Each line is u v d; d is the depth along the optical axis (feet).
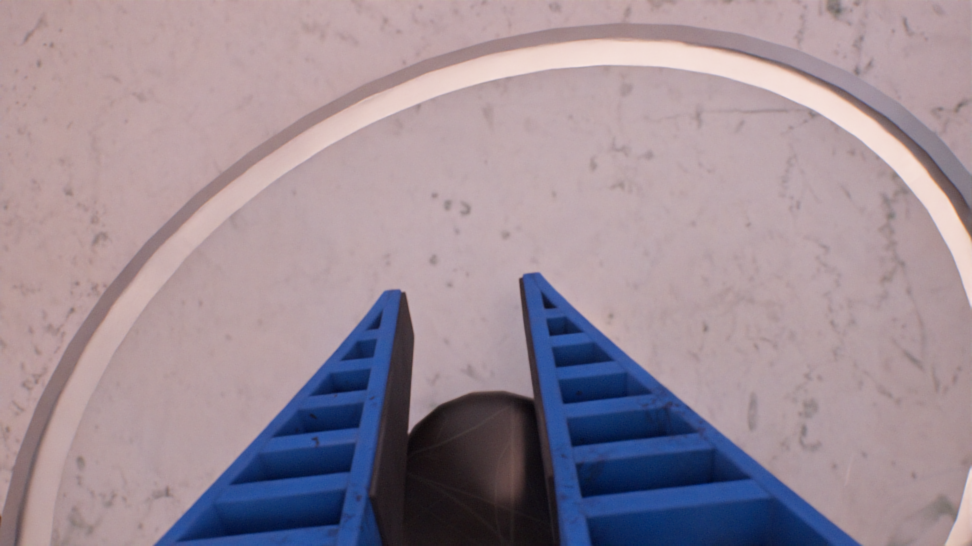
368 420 0.415
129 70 0.771
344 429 0.411
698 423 0.377
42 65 0.778
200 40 0.770
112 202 0.757
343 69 0.756
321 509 0.375
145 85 0.768
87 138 0.766
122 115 0.767
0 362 0.747
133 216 0.754
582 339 0.463
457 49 0.751
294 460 0.406
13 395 0.742
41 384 0.742
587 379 0.429
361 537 0.341
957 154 0.708
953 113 0.712
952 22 0.721
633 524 0.335
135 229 0.753
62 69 0.776
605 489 0.373
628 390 0.432
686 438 0.369
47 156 0.767
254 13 0.769
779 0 0.735
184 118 0.762
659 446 0.366
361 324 0.516
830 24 0.729
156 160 0.759
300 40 0.763
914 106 0.715
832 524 0.309
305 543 0.338
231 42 0.767
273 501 0.371
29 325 0.749
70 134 0.768
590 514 0.333
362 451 0.391
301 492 0.370
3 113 0.775
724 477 0.361
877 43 0.724
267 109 0.757
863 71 0.722
